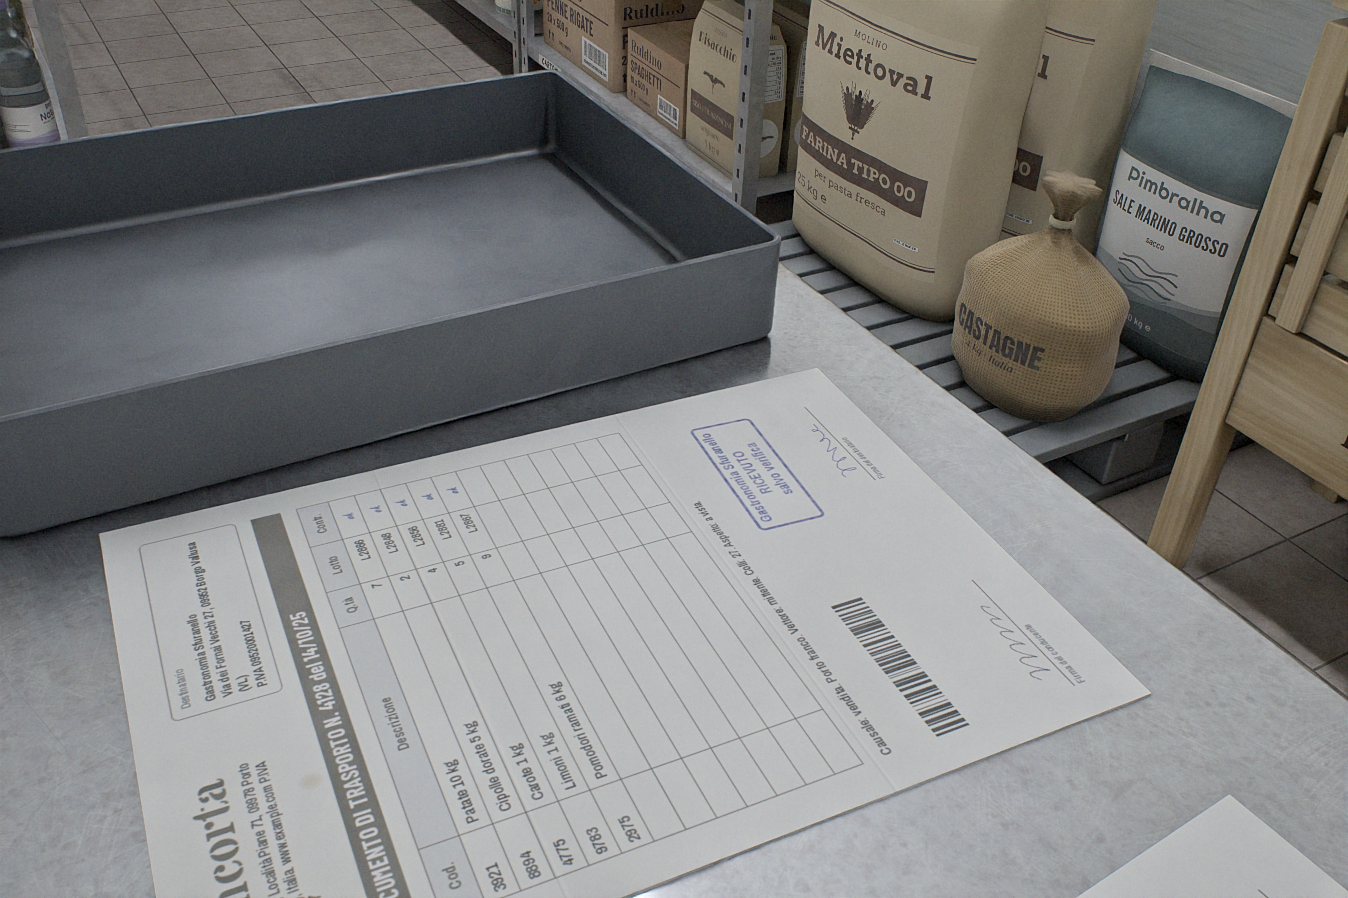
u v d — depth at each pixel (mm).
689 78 2503
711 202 587
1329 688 405
